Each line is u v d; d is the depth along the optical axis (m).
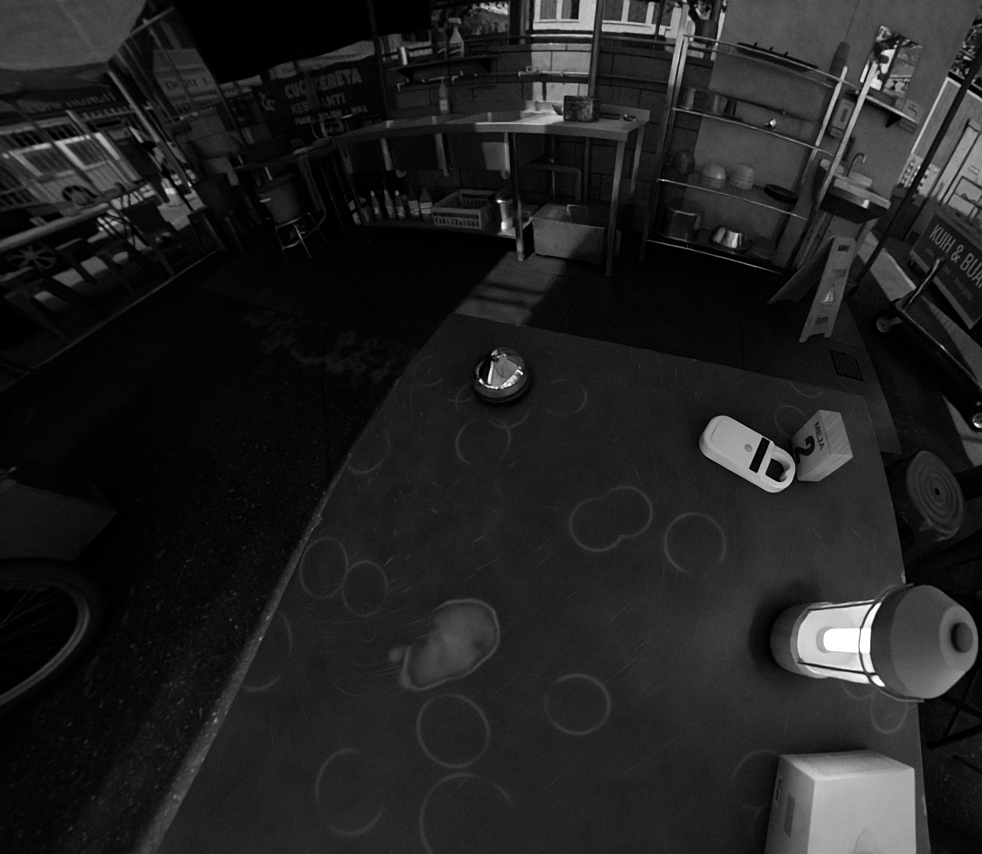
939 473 0.756
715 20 1.180
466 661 0.205
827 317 1.721
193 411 0.803
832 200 1.594
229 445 0.786
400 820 0.098
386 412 0.356
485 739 0.161
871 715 0.192
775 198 1.665
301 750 0.106
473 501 0.311
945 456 1.355
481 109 1.602
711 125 1.660
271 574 0.587
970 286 2.175
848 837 0.094
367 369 1.204
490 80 1.534
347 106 1.565
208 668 0.345
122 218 1.203
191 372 0.914
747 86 1.431
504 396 0.383
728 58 1.325
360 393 1.120
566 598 0.265
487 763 0.147
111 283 1.145
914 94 1.166
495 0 4.146
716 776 0.161
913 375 1.766
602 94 1.596
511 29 1.363
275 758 0.094
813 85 1.330
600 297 1.739
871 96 1.226
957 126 2.511
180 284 1.314
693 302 1.831
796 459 0.397
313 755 0.107
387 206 1.745
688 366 0.488
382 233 1.992
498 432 0.371
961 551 0.787
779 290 1.821
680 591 0.285
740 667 0.235
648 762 0.168
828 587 0.294
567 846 0.111
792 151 1.672
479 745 0.156
